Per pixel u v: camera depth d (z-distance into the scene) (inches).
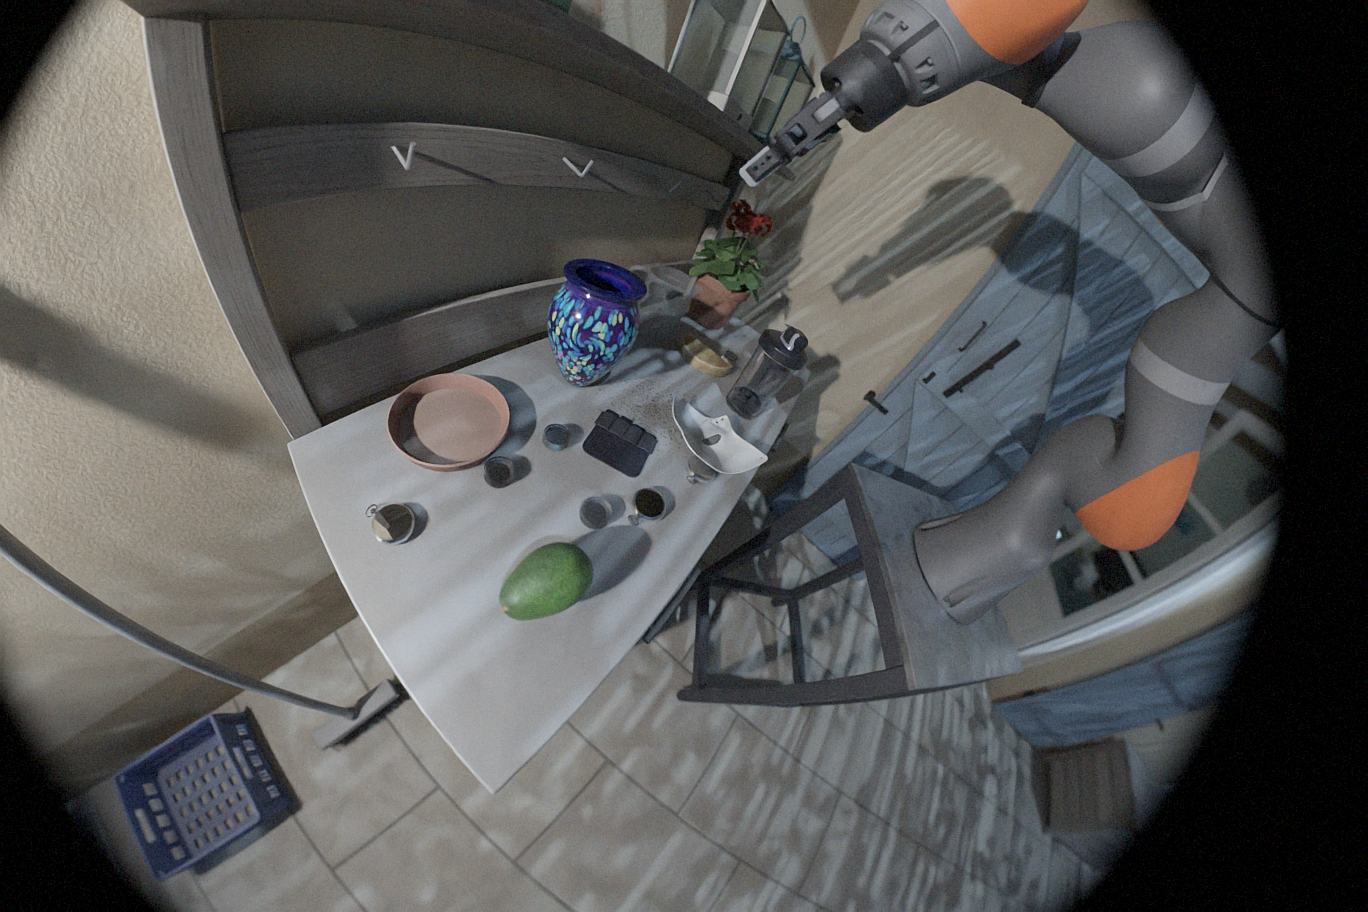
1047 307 22.23
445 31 7.20
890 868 18.47
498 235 17.75
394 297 15.31
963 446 35.26
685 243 35.00
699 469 19.34
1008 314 26.06
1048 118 14.44
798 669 37.03
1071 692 24.26
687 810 25.88
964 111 20.87
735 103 15.09
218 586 14.03
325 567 22.87
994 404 30.59
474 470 15.64
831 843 22.56
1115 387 17.91
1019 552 12.82
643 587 14.01
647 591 13.92
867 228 35.80
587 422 20.09
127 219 4.24
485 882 16.35
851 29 23.65
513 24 6.11
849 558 55.19
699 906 17.15
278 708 21.11
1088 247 16.11
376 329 14.41
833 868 19.84
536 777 25.99
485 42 8.47
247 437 12.36
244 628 17.49
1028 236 21.16
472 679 9.61
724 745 32.37
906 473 42.19
